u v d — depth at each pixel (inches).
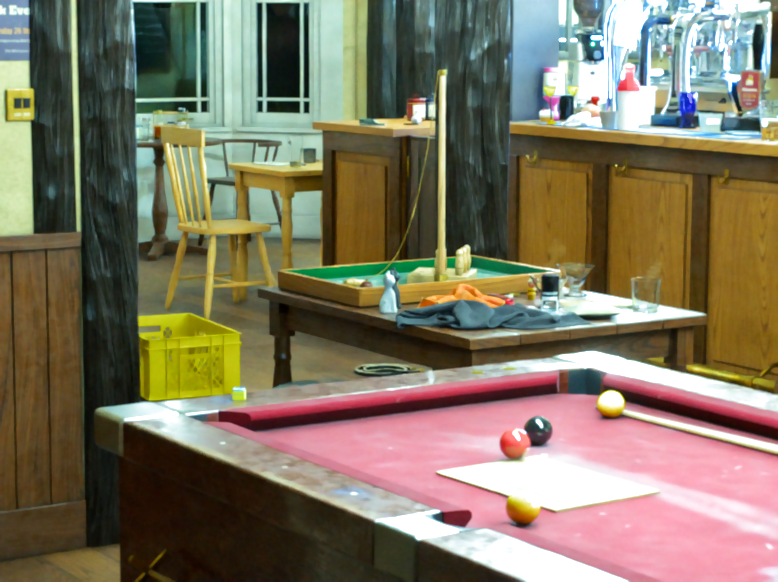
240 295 416.66
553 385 149.14
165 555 128.54
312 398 139.46
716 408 137.93
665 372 150.11
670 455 129.15
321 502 110.06
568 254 328.14
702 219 299.45
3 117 212.01
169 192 526.77
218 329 320.24
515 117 341.36
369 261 377.75
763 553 105.62
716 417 138.55
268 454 121.45
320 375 330.76
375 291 215.74
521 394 148.16
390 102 517.39
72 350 219.78
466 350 197.38
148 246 496.32
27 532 218.97
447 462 126.84
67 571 213.65
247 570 120.52
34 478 219.12
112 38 217.24
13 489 217.87
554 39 343.96
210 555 124.57
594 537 108.72
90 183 217.69
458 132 246.12
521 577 95.06
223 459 120.05
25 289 215.82
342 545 108.40
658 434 135.64
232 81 533.02
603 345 206.73
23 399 217.25
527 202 336.65
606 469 125.07
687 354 212.43
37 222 215.15
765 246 288.67
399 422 139.26
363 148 376.24
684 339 211.93
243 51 531.86
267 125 532.85
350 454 129.02
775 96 379.72
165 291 430.48
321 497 110.67
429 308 205.52
